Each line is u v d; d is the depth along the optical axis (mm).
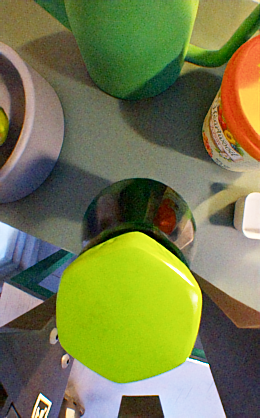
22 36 247
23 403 54
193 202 258
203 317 93
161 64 187
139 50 160
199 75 243
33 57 249
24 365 56
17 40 248
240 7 232
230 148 185
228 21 234
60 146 253
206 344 91
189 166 254
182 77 245
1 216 270
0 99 239
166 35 152
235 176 253
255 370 56
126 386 332
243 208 223
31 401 58
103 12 131
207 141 233
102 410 339
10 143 243
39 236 270
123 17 133
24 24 245
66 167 261
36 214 268
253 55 136
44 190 265
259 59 136
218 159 235
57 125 236
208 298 88
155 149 254
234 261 262
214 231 260
